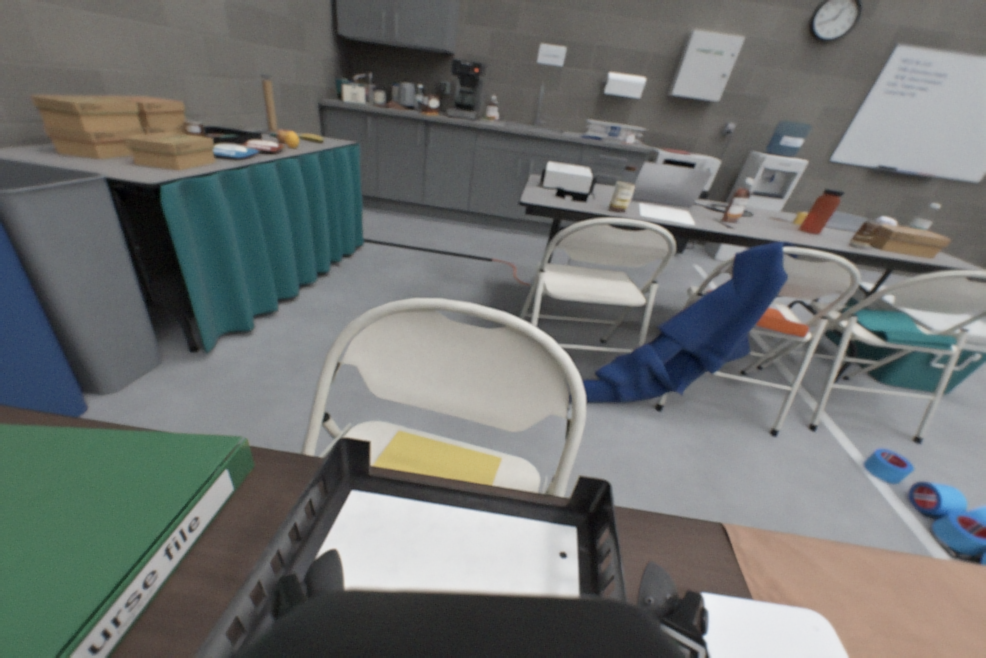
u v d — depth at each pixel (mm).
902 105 3299
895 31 3064
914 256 1730
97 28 1611
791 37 3145
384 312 713
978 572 427
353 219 2556
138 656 285
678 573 388
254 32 2405
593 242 1457
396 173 3449
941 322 1985
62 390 1225
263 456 442
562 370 678
